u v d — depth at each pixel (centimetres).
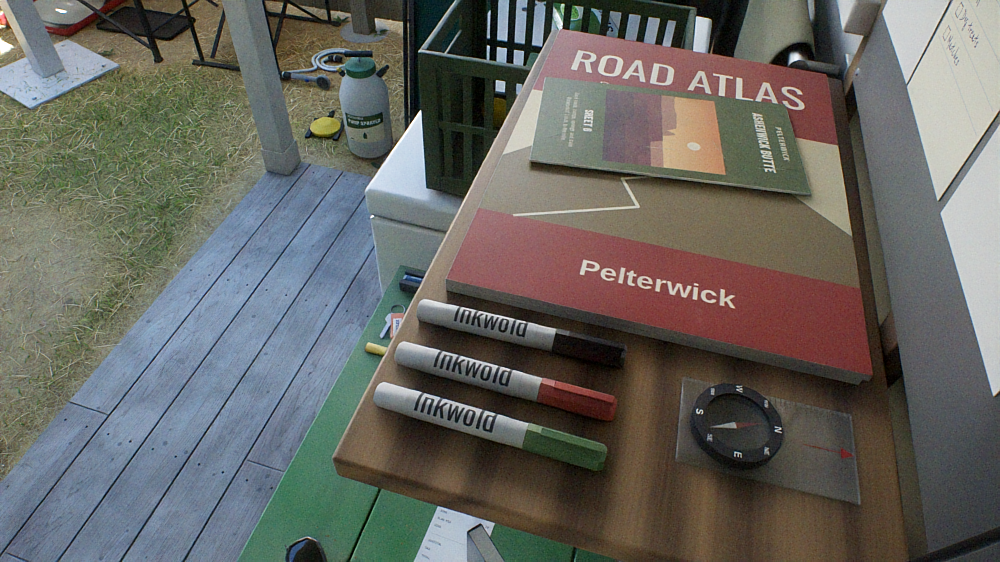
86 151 256.2
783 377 41.4
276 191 243.4
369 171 255.1
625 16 112.9
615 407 37.9
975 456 30.0
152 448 170.2
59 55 306.0
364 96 238.5
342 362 191.7
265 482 165.3
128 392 182.2
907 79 49.1
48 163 251.7
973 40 39.5
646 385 40.6
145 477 164.7
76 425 173.8
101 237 224.7
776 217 50.2
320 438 93.0
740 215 50.2
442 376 40.0
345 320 202.5
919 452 35.2
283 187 245.1
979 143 36.4
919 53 47.8
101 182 244.8
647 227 48.8
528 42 121.0
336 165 257.1
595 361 41.0
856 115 66.0
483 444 37.4
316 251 222.6
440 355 39.8
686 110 59.2
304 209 237.0
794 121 59.7
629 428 38.5
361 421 38.1
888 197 48.1
